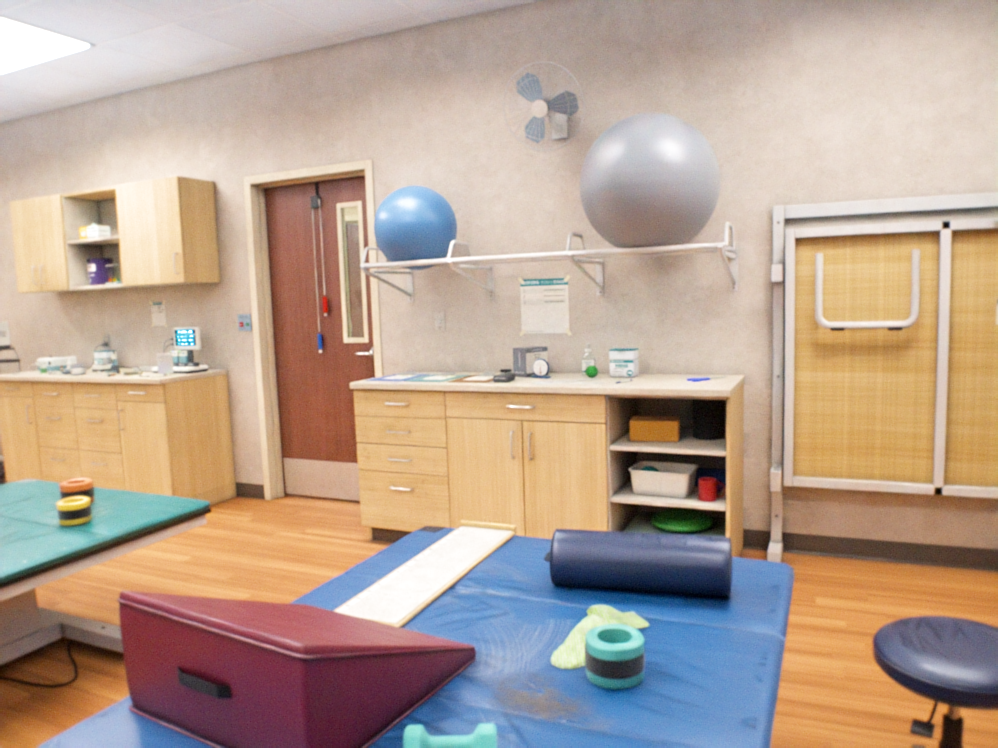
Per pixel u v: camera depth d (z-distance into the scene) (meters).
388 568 2.163
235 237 4.971
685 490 3.456
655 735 1.293
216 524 4.560
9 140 5.841
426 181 4.334
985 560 3.364
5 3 3.594
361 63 4.422
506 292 4.207
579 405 3.503
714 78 3.619
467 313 4.323
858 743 2.123
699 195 3.233
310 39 4.376
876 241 3.318
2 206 5.965
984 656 1.573
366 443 4.033
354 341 4.805
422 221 3.808
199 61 4.672
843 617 2.960
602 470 3.493
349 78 4.468
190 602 1.426
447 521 3.874
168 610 1.320
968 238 3.165
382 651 1.321
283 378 5.084
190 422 4.837
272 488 5.107
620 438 3.663
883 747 2.096
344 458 4.949
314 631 1.361
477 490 3.780
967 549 3.391
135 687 1.398
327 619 1.603
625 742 1.276
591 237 3.969
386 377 4.171
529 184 4.077
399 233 3.820
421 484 3.914
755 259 3.641
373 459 4.021
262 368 5.002
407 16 4.081
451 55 4.178
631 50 3.767
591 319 4.021
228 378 5.138
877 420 3.401
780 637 1.665
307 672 1.155
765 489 3.747
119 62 4.599
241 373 5.084
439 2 3.905
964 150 3.219
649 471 3.510
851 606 3.058
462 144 4.213
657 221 3.252
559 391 3.510
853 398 3.433
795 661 2.626
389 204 3.857
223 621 1.250
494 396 3.680
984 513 3.349
